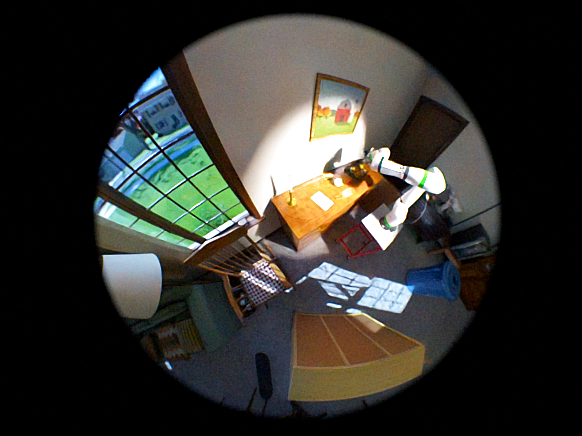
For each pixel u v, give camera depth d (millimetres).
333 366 310
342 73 354
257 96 327
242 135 446
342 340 553
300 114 512
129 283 152
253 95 315
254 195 854
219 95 244
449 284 592
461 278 873
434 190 386
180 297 627
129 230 293
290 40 159
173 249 530
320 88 396
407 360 228
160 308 508
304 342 542
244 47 137
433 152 1096
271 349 896
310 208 940
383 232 872
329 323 856
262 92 322
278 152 668
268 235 1648
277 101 390
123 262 163
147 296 203
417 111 936
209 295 926
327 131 717
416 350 247
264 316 1130
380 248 829
